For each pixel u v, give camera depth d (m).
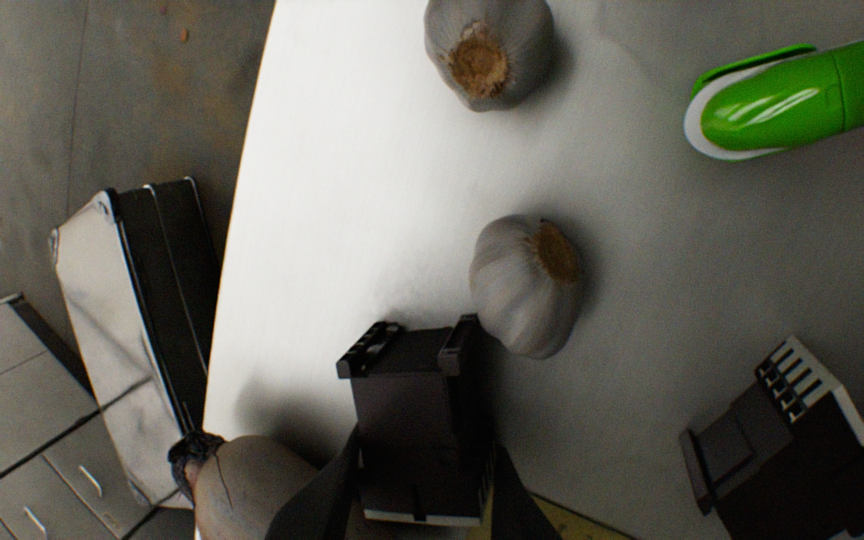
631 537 0.220
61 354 1.822
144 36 1.352
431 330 0.229
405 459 0.199
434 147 0.212
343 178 0.230
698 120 0.143
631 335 0.200
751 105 0.120
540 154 0.197
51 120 1.613
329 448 0.271
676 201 0.181
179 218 1.308
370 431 0.202
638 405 0.205
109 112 1.475
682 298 0.189
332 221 0.237
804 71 0.108
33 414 1.458
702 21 0.161
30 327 1.846
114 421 1.276
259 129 0.240
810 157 0.156
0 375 1.508
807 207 0.161
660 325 0.194
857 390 0.166
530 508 0.180
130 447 1.274
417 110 0.211
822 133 0.110
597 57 0.180
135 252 1.139
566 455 0.223
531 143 0.197
